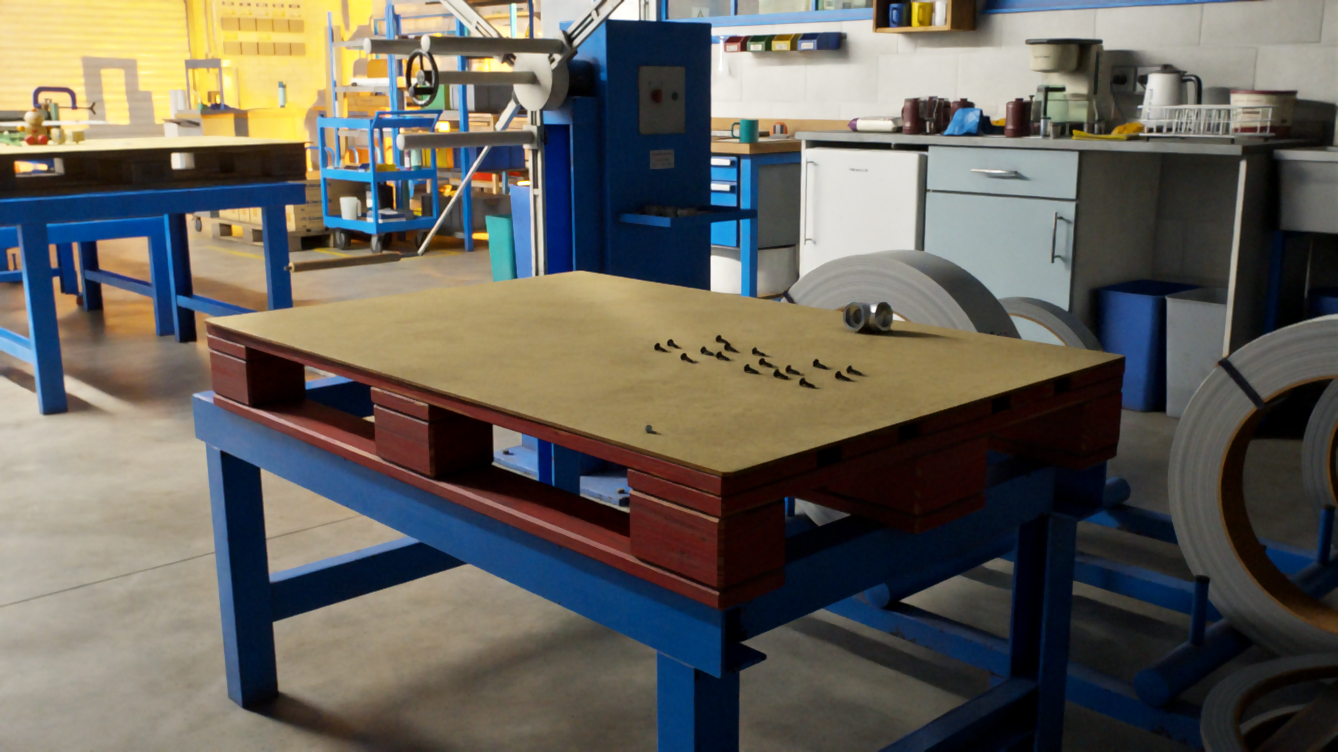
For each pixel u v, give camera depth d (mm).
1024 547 1893
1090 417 1751
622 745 2157
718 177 5339
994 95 5060
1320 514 2439
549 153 3485
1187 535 2146
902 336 1937
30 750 2149
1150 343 4252
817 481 1368
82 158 5096
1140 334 4267
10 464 3783
